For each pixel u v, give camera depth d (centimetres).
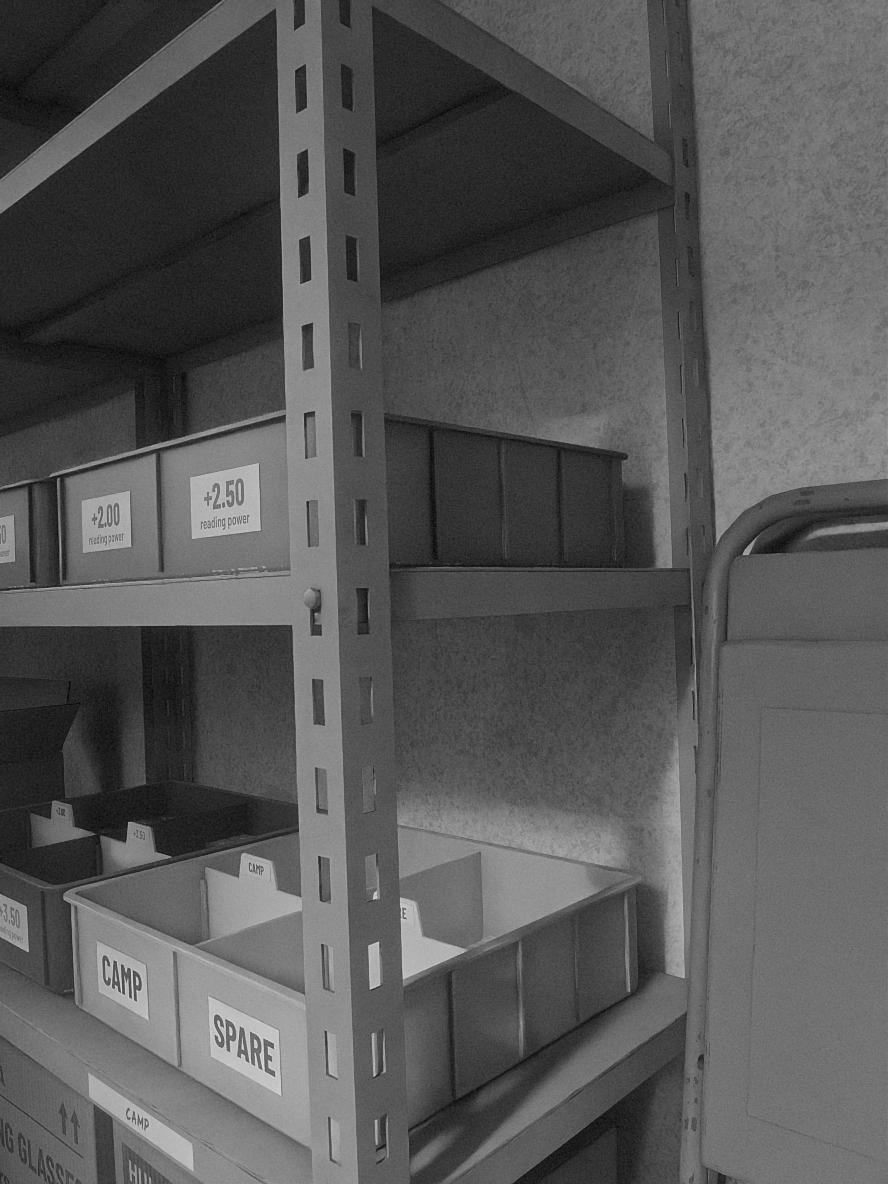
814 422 78.7
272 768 130.4
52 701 146.7
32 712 132.7
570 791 96.3
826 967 62.7
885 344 74.7
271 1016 62.4
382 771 53.1
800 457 79.6
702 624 75.2
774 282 80.9
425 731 110.2
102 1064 72.5
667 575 78.6
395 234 98.2
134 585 66.6
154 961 73.0
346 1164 51.3
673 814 88.3
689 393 81.8
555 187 87.9
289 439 53.7
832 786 64.0
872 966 60.7
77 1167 90.1
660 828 89.2
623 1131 92.3
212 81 67.6
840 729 64.2
